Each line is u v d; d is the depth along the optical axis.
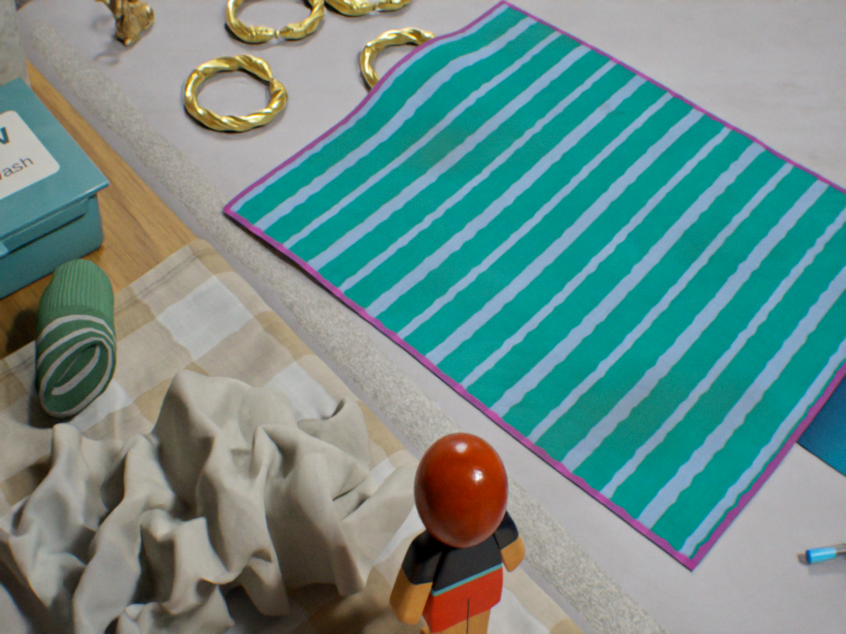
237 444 0.489
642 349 0.799
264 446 0.463
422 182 0.901
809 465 0.742
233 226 0.877
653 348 0.800
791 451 0.749
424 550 0.411
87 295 0.538
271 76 0.968
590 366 0.789
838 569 0.694
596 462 0.740
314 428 0.509
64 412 0.527
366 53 0.987
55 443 0.491
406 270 0.843
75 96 0.985
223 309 0.576
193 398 0.472
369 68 0.975
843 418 0.764
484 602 0.436
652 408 0.767
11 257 0.575
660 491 0.727
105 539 0.446
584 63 0.996
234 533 0.439
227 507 0.440
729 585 0.688
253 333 0.567
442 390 0.776
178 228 0.618
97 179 0.586
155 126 0.944
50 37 1.021
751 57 1.008
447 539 0.399
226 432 0.487
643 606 0.681
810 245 0.864
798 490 0.730
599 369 0.788
